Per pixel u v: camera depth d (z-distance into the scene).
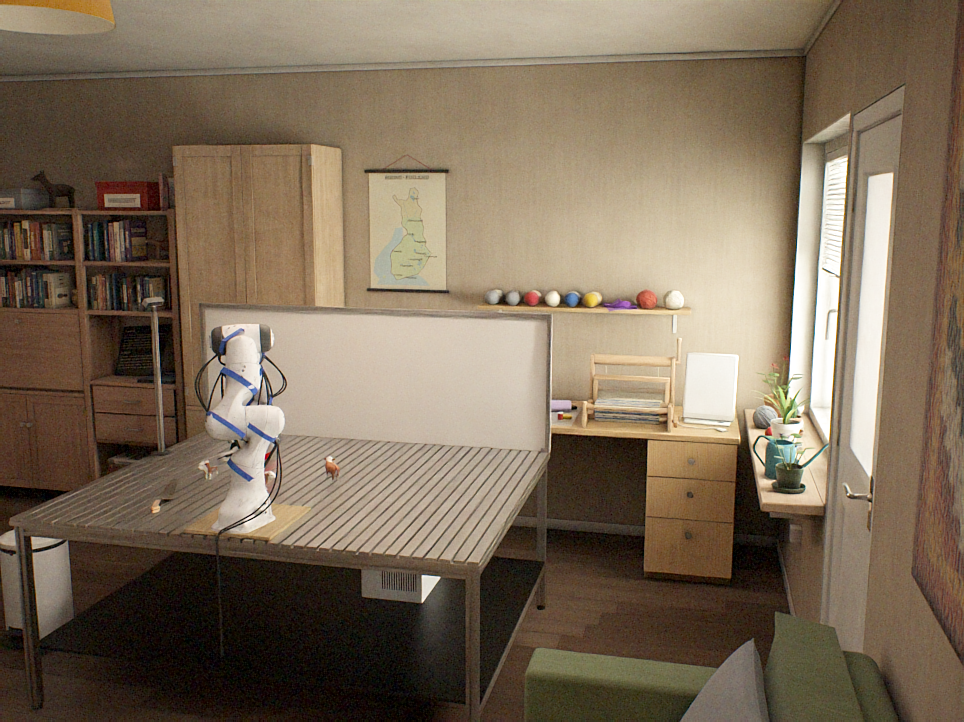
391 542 2.929
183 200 4.889
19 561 3.175
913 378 1.953
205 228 4.892
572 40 4.235
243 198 4.808
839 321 3.030
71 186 5.328
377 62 4.905
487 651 3.229
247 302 4.897
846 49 3.121
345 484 3.537
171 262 5.041
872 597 2.294
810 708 1.763
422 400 4.116
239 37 4.190
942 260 1.622
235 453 3.059
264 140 5.156
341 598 3.661
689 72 4.583
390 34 4.103
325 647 3.254
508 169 4.867
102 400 5.283
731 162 4.604
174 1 3.455
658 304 4.798
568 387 4.978
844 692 1.850
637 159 4.707
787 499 3.240
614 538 4.976
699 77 4.576
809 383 4.572
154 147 5.317
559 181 4.815
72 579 4.405
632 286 4.814
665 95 4.626
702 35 4.100
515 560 4.060
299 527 3.072
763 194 4.593
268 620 3.464
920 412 1.880
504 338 3.983
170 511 3.217
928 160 1.900
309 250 4.769
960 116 1.544
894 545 2.070
